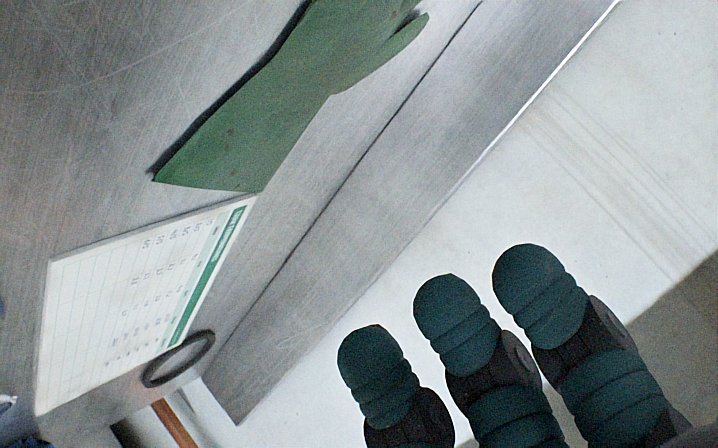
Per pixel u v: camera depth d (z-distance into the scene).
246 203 0.354
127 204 0.262
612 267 0.374
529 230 0.403
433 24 0.353
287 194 0.403
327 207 0.485
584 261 0.384
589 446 0.079
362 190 0.461
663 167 0.343
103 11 0.165
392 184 0.444
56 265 0.247
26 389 0.325
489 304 0.432
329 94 0.320
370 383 0.100
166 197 0.284
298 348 0.537
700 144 0.327
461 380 0.101
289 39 0.250
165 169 0.259
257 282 0.514
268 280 0.535
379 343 0.103
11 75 0.156
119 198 0.253
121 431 0.828
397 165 0.438
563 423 0.414
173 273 0.354
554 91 0.374
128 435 0.817
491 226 0.419
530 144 0.391
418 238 0.456
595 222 0.375
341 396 0.538
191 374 0.602
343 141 0.401
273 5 0.227
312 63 0.281
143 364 0.458
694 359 0.350
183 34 0.202
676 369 0.359
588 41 0.354
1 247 0.211
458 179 0.412
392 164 0.441
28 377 0.315
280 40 0.251
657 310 0.360
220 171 0.294
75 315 0.297
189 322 0.450
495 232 0.418
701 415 0.352
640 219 0.357
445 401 0.471
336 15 0.260
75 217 0.237
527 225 0.403
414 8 0.318
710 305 0.339
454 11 0.360
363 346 0.102
